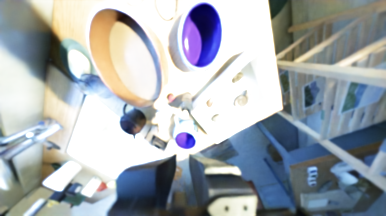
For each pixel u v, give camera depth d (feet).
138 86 0.922
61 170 1.838
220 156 6.102
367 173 1.390
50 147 1.580
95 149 2.127
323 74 1.330
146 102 0.939
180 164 7.105
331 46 1.591
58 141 1.550
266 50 0.691
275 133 4.703
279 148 2.629
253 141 5.136
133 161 2.714
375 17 1.481
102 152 2.209
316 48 1.650
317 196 2.658
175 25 0.661
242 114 0.950
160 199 0.223
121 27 0.684
